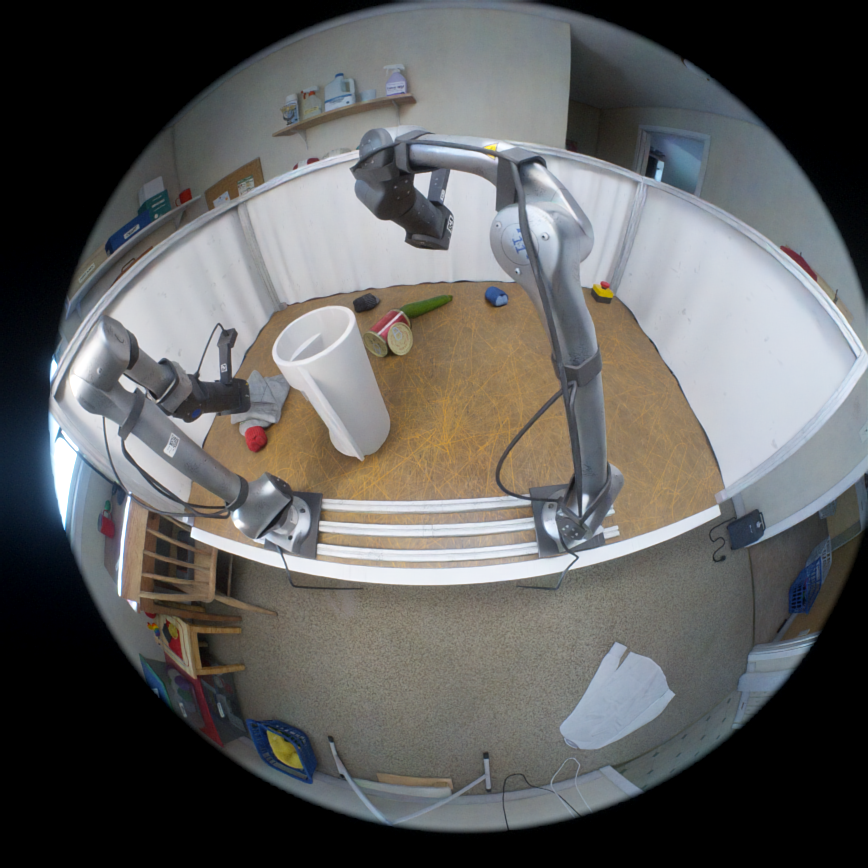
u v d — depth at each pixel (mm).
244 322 727
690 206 410
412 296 907
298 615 837
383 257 853
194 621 594
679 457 532
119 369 75
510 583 1002
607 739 387
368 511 459
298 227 679
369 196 240
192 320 459
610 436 572
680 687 477
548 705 614
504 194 170
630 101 769
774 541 823
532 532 454
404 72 411
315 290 927
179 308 392
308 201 604
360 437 441
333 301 919
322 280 886
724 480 475
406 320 712
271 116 399
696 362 593
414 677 727
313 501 451
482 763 393
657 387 668
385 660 768
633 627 803
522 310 856
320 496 459
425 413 607
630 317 883
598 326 825
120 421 87
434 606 940
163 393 203
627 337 801
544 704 621
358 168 203
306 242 738
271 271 797
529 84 489
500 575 412
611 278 955
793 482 586
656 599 867
